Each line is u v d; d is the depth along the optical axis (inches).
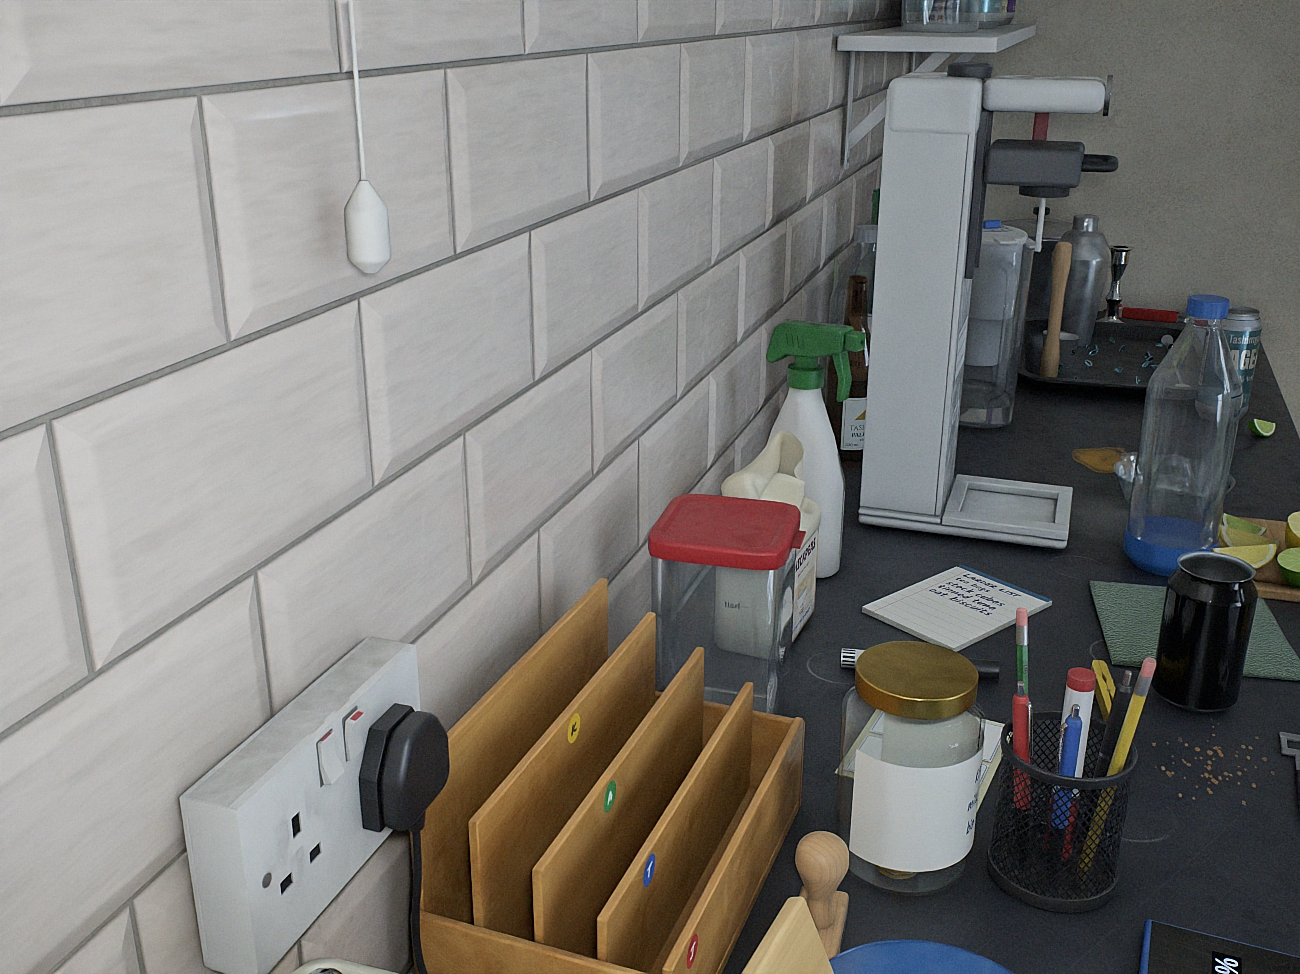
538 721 31.99
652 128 38.19
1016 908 31.71
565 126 32.04
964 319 52.91
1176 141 86.37
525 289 30.93
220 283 20.28
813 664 43.22
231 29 19.51
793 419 48.09
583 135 33.22
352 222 21.88
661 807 33.02
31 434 16.87
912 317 50.78
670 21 38.70
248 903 20.67
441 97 25.93
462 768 28.34
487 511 30.35
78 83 16.85
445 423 27.80
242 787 20.61
